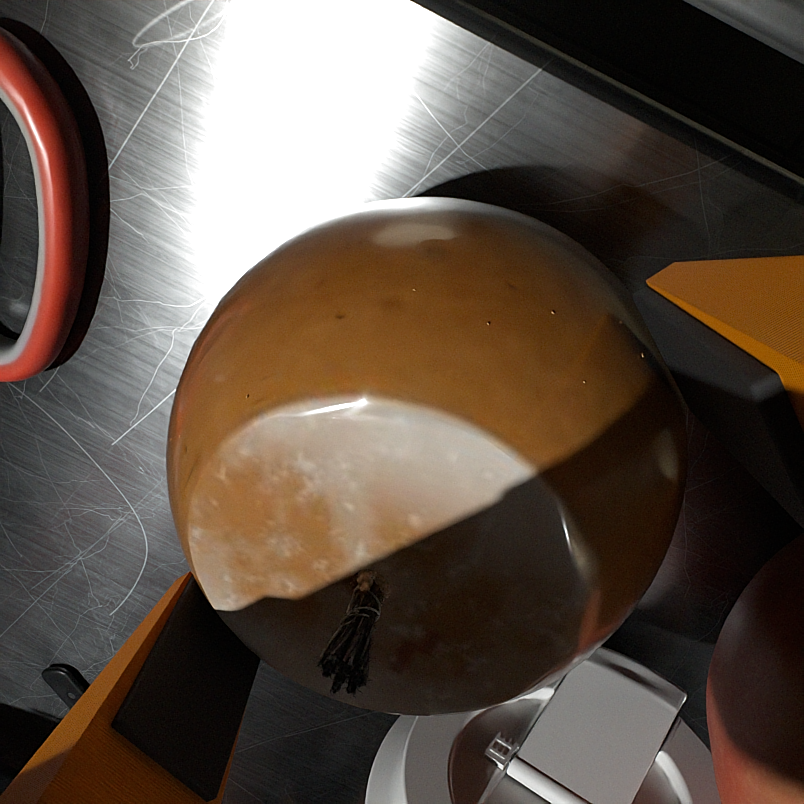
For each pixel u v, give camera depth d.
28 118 0.110
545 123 0.100
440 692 0.088
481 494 0.067
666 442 0.073
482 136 0.104
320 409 0.066
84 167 0.120
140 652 0.085
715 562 0.139
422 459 0.066
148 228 0.129
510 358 0.064
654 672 0.147
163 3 0.105
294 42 0.103
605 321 0.070
